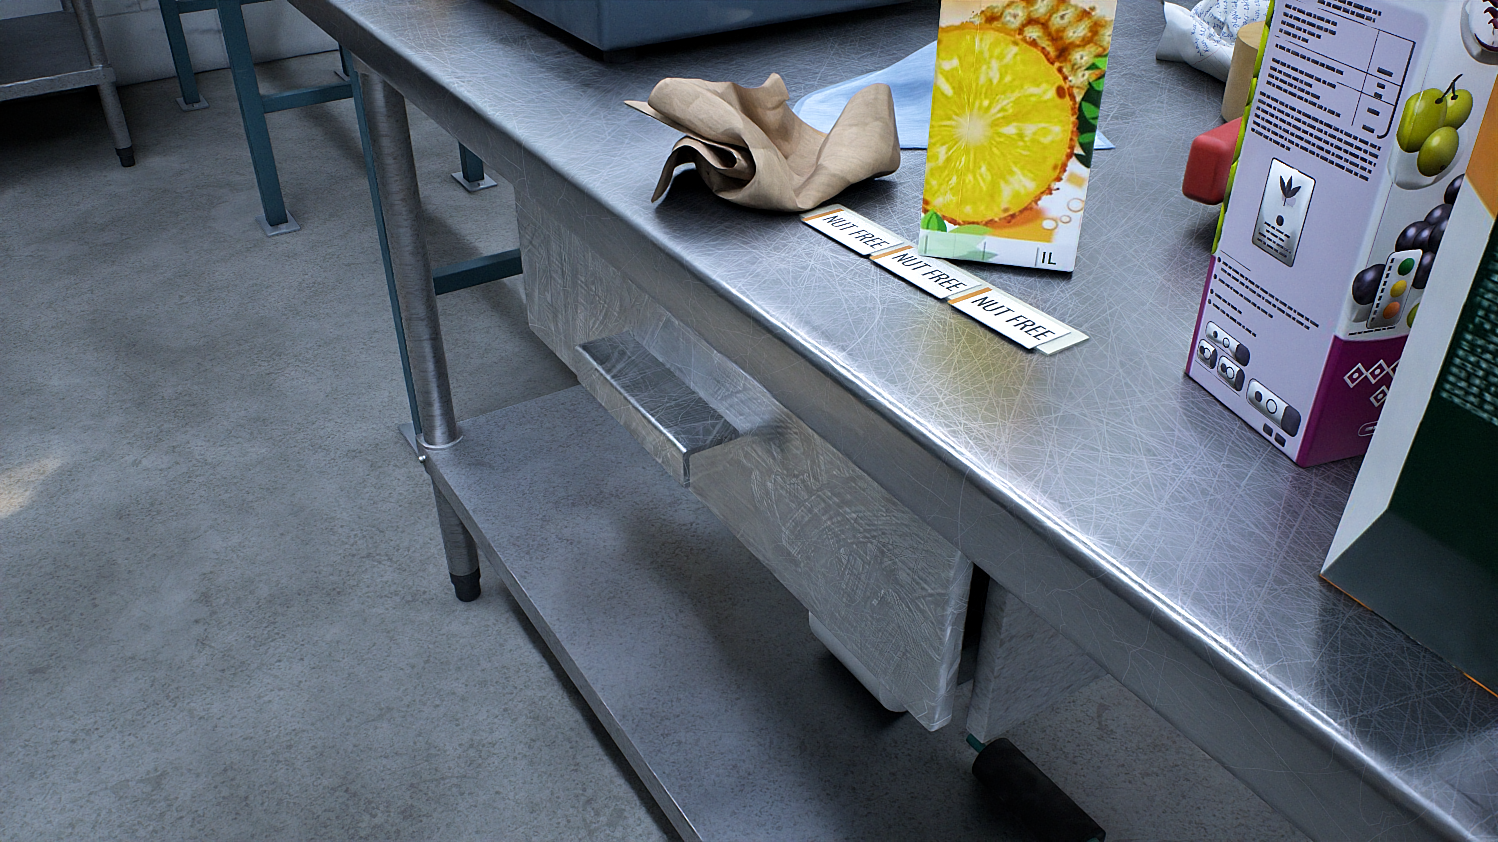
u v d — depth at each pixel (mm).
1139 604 360
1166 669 357
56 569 1587
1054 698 551
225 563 1599
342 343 2110
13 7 3157
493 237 2491
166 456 1813
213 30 3464
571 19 820
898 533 504
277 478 1765
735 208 605
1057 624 396
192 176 2795
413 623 1502
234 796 1271
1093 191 626
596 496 1313
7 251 2448
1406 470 318
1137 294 525
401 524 1672
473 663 1443
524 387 1983
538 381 1999
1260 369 423
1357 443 414
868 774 988
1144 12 945
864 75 792
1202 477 409
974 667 538
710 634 1129
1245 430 433
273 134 3038
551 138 693
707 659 1101
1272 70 391
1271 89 393
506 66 815
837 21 915
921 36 879
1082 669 553
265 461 1802
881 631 542
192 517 1685
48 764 1304
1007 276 540
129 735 1341
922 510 446
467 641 1475
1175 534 382
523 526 1268
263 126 2420
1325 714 317
